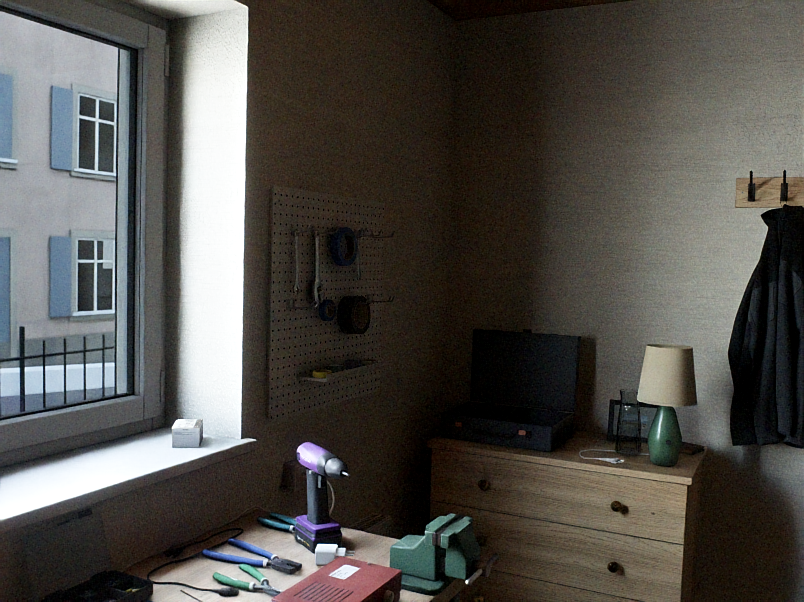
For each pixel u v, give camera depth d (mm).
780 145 2504
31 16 1644
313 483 1729
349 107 2329
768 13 2503
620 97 2732
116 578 1507
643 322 2726
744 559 2599
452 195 3041
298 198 2078
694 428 2660
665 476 2261
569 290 2843
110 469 1639
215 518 1867
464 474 2568
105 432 1871
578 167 2811
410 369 2792
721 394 2616
